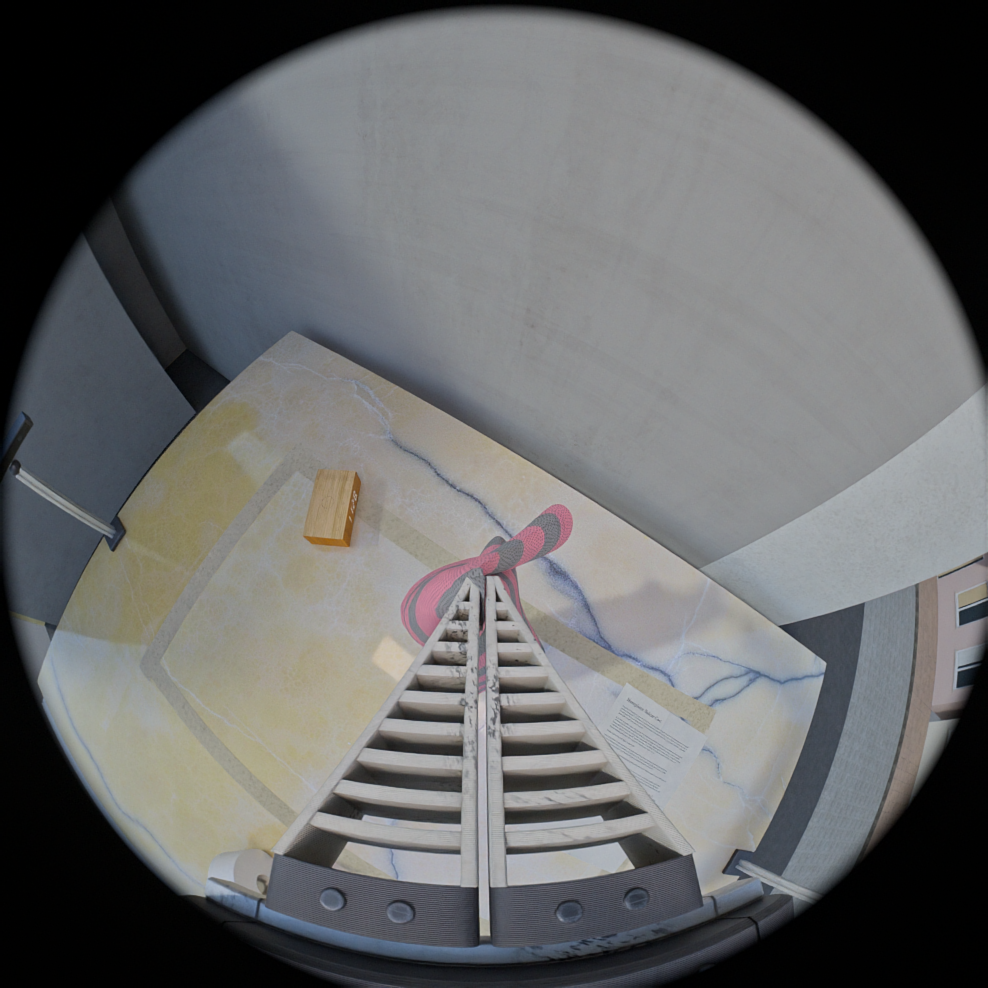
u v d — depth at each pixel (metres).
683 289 0.314
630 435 0.543
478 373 0.619
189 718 0.386
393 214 0.402
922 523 0.273
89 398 0.838
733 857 0.367
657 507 0.642
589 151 0.233
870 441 0.280
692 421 0.451
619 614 0.565
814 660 0.559
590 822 0.415
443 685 0.082
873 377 0.230
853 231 0.145
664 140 0.188
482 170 0.298
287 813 0.359
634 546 0.618
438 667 0.081
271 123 0.276
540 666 0.083
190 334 1.439
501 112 0.223
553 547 0.219
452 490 0.619
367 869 0.340
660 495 0.612
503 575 0.209
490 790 0.054
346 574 0.537
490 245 0.391
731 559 0.625
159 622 0.439
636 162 0.222
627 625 0.559
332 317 0.692
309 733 0.426
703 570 0.710
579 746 0.070
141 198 0.525
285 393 0.664
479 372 0.615
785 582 0.569
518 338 0.506
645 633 0.556
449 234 0.400
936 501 0.238
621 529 0.629
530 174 0.283
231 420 0.623
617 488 0.667
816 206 0.153
